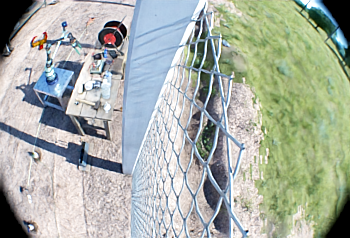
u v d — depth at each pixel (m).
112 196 1.789
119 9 3.350
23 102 1.800
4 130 1.503
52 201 1.477
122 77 1.841
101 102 1.597
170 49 0.343
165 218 1.861
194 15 0.267
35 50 2.207
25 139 1.630
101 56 1.793
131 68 0.394
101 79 1.704
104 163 1.929
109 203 1.739
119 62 1.871
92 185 1.764
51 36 2.451
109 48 1.864
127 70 0.408
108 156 1.983
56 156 1.737
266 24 5.919
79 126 1.728
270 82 3.759
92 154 1.924
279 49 5.080
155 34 0.305
